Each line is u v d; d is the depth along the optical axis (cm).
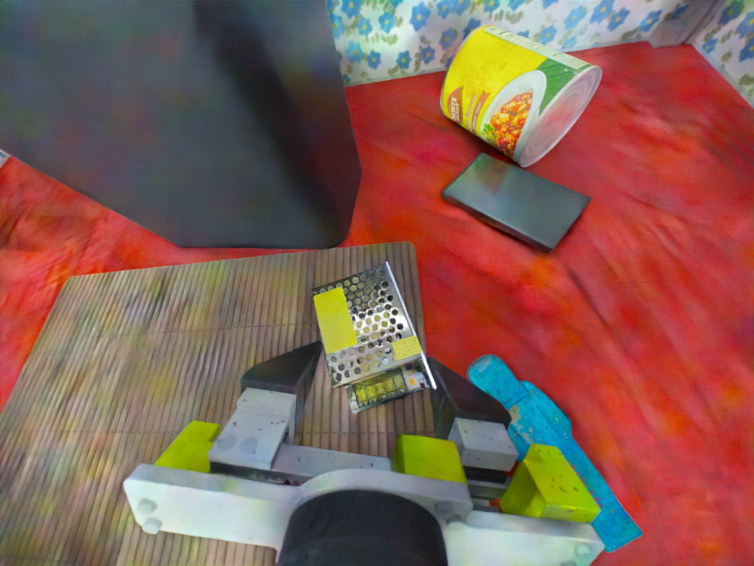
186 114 10.8
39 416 20.1
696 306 16.5
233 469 8.6
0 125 12.2
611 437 14.5
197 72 9.1
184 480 7.8
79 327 23.1
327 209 18.2
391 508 6.9
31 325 24.7
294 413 11.0
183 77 9.3
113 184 16.2
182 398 18.9
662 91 24.4
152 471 7.9
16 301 26.3
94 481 17.5
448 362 17.5
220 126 11.2
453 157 25.0
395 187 24.5
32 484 18.0
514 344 17.4
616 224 19.7
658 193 20.2
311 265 21.9
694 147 21.3
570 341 16.9
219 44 8.5
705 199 19.4
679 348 15.7
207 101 10.1
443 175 24.2
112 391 20.0
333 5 25.3
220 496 7.7
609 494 11.9
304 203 16.5
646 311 16.9
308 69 13.0
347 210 21.9
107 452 18.2
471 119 22.2
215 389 18.8
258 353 19.5
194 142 12.2
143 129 11.7
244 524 8.2
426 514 7.4
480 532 7.9
